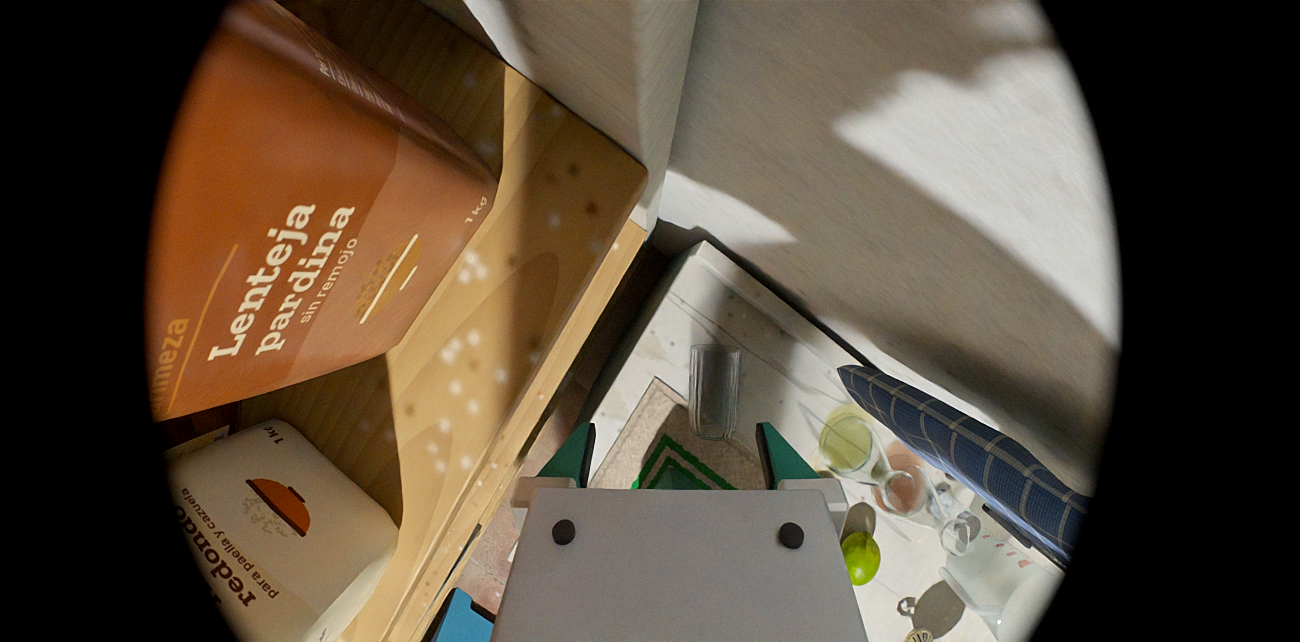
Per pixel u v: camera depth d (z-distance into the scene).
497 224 0.201
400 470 0.212
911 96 0.110
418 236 0.151
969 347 0.238
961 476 0.247
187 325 0.081
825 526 0.104
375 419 0.210
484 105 0.197
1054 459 0.284
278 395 0.212
